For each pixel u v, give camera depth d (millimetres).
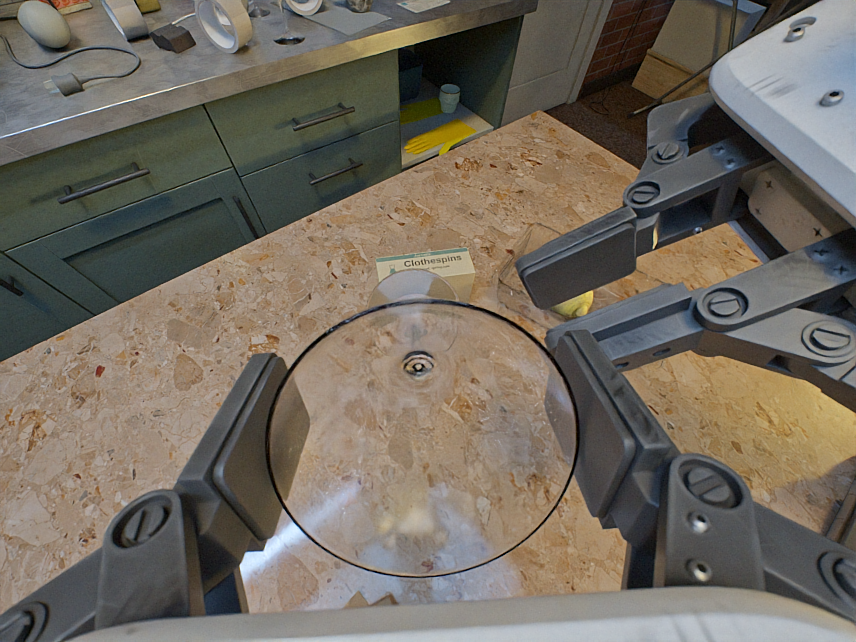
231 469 68
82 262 781
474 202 729
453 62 1329
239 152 812
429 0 901
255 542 78
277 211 987
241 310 574
